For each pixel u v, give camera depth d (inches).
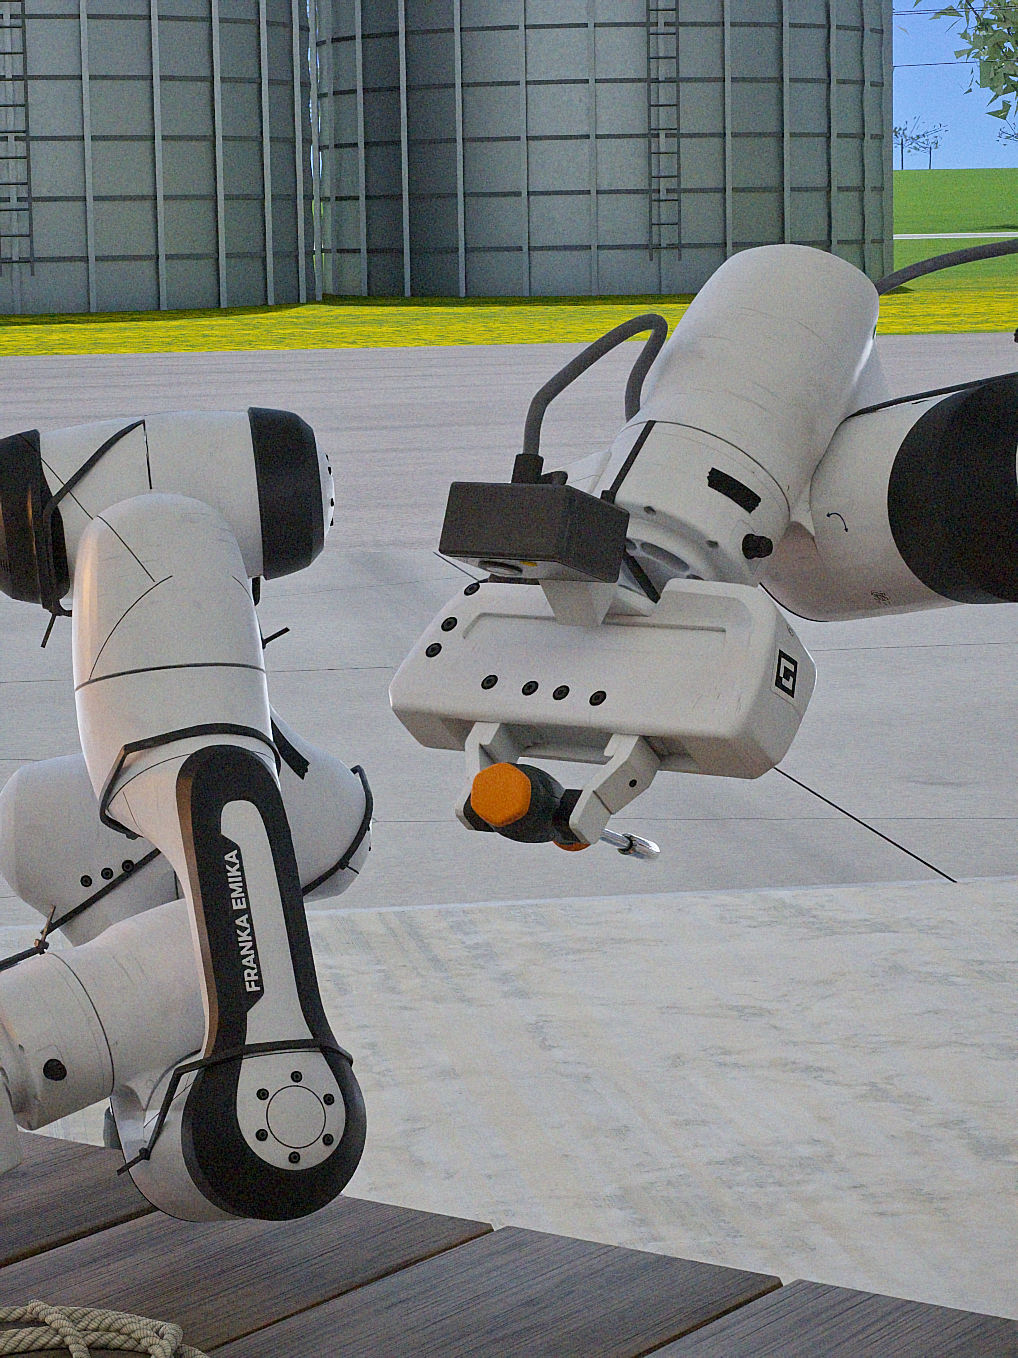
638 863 241.35
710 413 59.77
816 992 199.23
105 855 89.03
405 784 277.55
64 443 79.73
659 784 275.25
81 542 77.05
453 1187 160.09
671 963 207.76
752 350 60.33
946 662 347.80
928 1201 156.39
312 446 80.31
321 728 309.65
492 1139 168.40
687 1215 154.88
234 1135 70.73
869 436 61.23
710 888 231.79
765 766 56.40
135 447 79.48
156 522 76.06
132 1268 75.87
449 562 464.68
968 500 59.01
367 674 346.70
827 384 60.88
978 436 59.18
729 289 61.33
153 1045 74.16
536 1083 179.25
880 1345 69.51
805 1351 69.22
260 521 79.64
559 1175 161.79
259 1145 70.74
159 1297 73.76
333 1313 72.33
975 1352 68.97
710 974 204.52
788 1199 157.12
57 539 78.53
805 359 60.58
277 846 73.42
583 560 56.39
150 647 75.21
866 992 198.99
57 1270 75.82
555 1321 71.53
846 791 270.22
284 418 80.52
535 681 58.74
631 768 57.01
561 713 57.94
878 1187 158.80
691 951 211.08
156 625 75.31
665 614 58.08
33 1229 78.71
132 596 75.54
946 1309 71.73
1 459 79.51
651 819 259.11
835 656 354.22
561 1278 74.45
